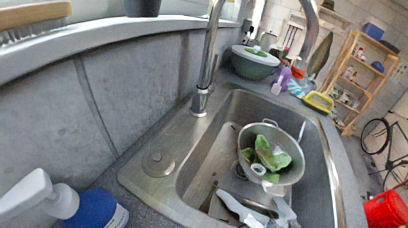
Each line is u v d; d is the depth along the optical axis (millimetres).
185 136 323
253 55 574
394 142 1180
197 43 383
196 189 385
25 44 59
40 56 70
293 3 1526
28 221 83
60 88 112
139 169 239
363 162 1455
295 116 502
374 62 1215
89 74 143
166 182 230
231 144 545
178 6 379
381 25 901
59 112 119
